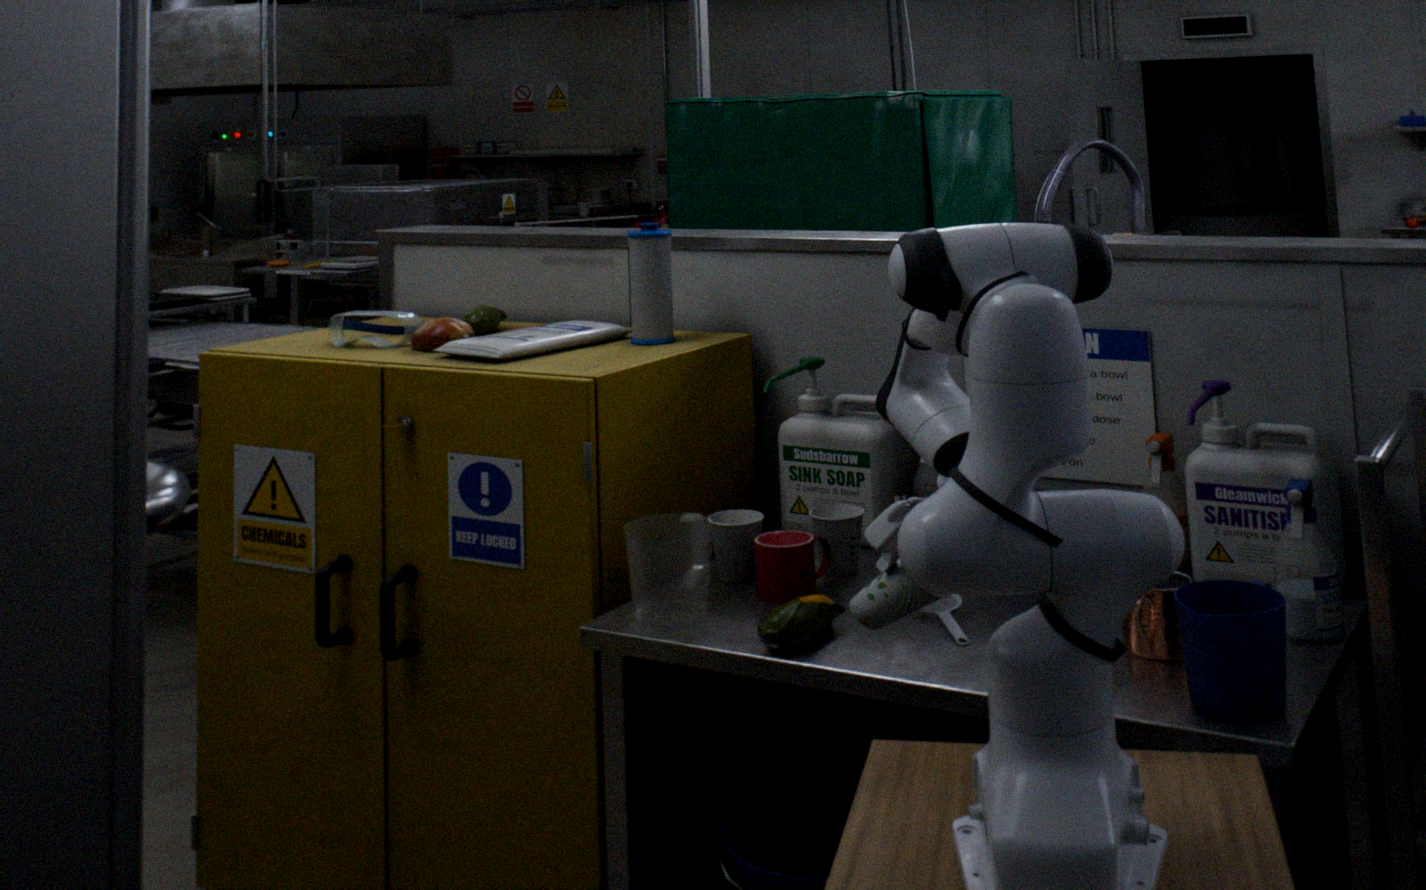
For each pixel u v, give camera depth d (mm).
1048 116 8852
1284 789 1563
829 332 2492
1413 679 2035
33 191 428
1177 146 11006
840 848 1320
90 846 423
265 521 2389
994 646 1339
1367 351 2101
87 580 430
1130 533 1320
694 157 3757
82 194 441
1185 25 8463
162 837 2782
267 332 4712
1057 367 1339
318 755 2296
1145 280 2255
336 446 2337
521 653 2139
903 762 1491
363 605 2282
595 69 10412
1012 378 1337
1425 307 2071
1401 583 2053
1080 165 7711
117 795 433
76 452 431
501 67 10800
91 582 431
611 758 1923
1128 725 1607
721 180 3721
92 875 422
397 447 2280
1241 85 10832
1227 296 2197
